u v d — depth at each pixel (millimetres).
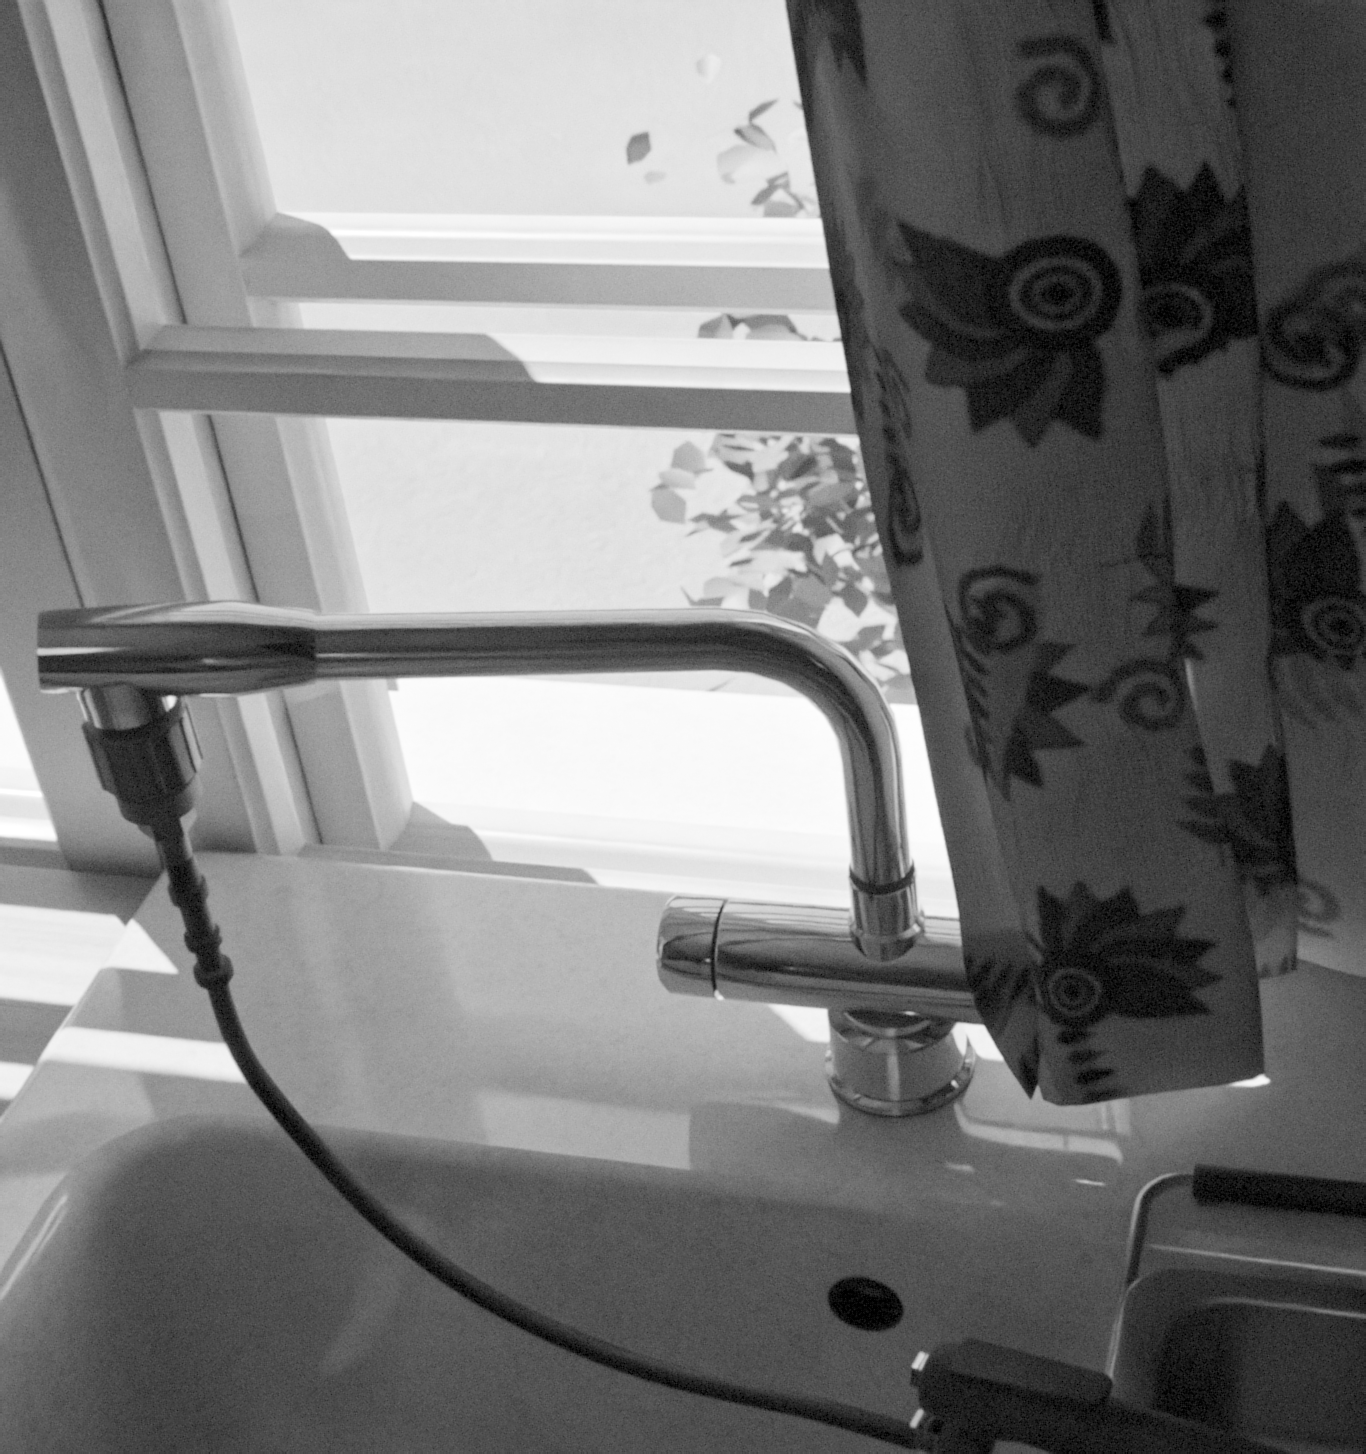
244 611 717
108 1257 877
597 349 833
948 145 640
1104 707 729
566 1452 922
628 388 823
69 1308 856
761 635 742
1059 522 697
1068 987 765
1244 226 685
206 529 925
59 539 928
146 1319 901
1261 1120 822
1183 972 762
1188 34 649
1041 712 729
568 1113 861
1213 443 725
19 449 907
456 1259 878
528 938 936
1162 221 683
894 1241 814
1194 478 733
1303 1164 805
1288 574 751
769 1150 836
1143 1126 826
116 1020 926
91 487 909
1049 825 745
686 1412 891
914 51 630
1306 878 814
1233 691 779
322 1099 880
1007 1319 821
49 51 807
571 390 829
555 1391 904
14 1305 827
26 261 855
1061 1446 703
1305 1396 764
